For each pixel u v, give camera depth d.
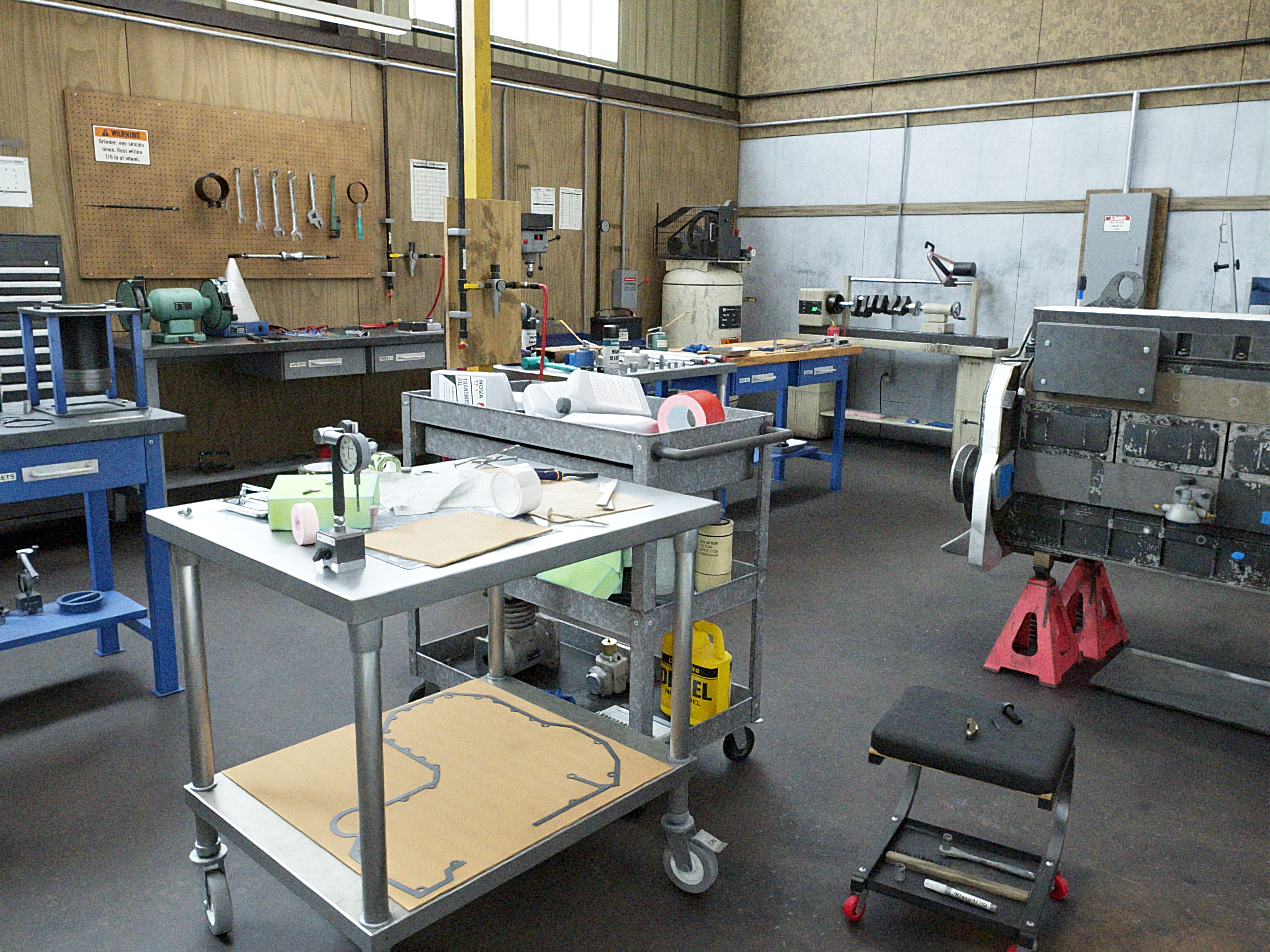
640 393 2.740
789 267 8.264
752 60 8.218
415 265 6.270
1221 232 5.752
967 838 2.250
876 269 7.744
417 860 1.777
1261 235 6.027
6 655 3.398
